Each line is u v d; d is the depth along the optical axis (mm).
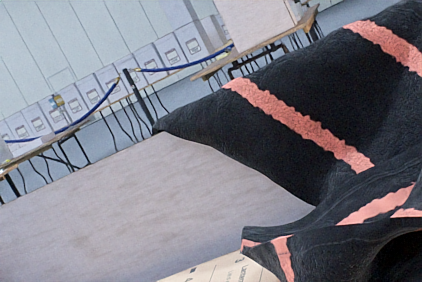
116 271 432
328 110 343
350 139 341
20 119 7699
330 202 322
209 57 5485
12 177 14703
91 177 414
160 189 405
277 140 349
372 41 334
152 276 426
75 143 15478
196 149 391
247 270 345
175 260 418
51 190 425
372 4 12168
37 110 7585
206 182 396
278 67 352
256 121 353
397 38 330
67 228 431
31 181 11174
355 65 336
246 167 387
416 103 319
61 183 421
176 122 380
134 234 420
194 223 407
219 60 3624
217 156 389
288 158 347
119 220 419
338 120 342
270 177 352
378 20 337
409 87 325
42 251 442
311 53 344
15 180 13308
